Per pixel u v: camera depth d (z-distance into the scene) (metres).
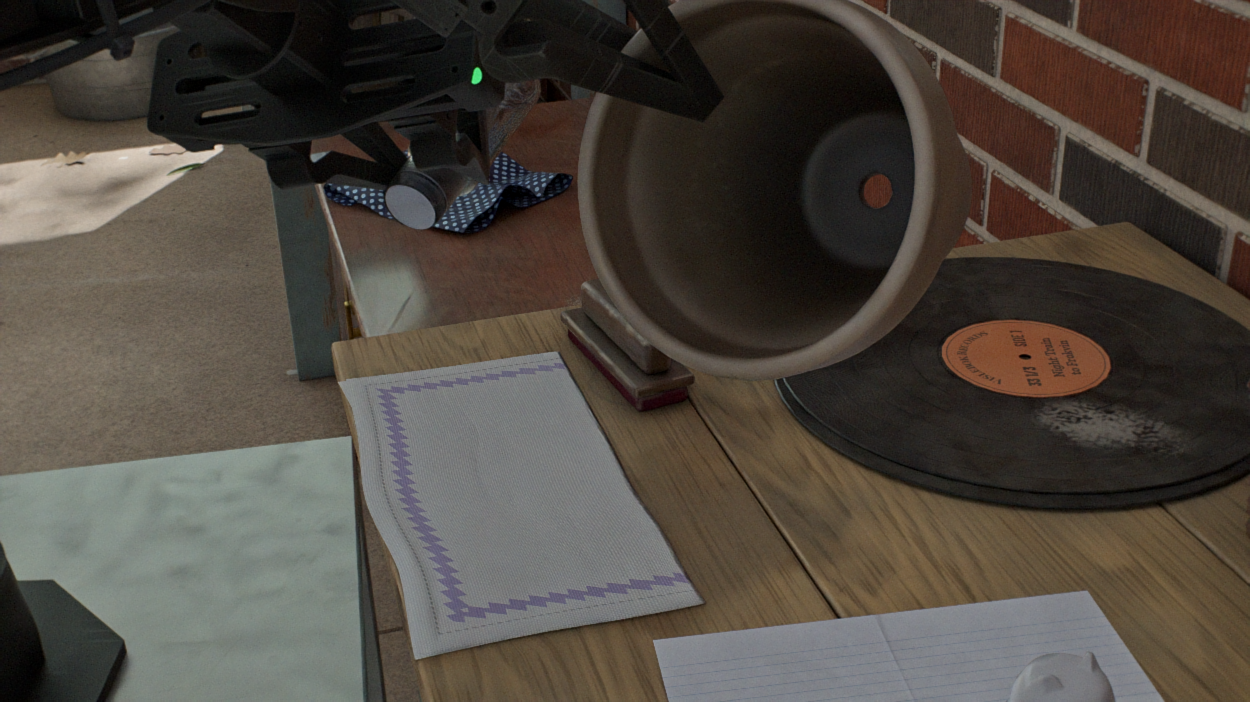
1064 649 0.686
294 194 2.349
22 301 2.796
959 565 0.746
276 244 3.000
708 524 0.784
